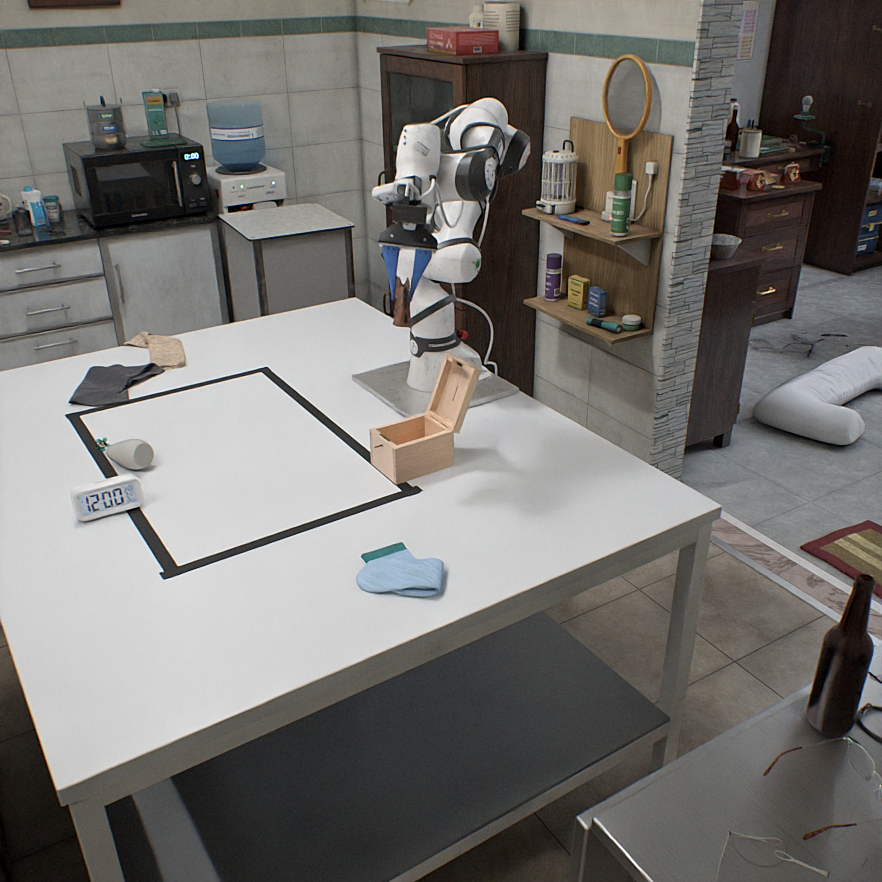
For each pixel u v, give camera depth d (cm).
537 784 190.7
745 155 531.3
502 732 203.8
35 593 159.3
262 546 171.5
